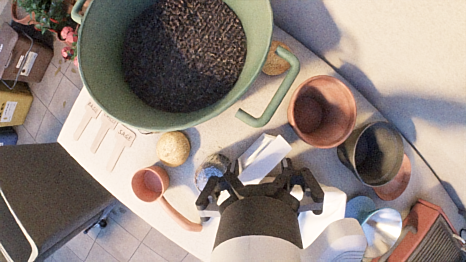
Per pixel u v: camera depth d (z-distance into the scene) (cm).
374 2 20.0
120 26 27.6
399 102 33.7
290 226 14.0
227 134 41.9
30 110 132.1
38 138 133.2
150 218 43.6
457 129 24.4
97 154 43.1
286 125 41.4
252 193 21.0
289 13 35.3
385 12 20.0
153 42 29.7
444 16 13.5
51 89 130.2
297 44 40.2
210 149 42.2
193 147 42.2
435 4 13.4
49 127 132.2
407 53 22.7
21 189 52.8
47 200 61.2
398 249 35.8
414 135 38.1
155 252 135.0
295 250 12.0
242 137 41.8
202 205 20.4
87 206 79.9
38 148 72.5
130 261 136.5
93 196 87.6
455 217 41.2
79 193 80.3
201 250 43.7
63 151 87.0
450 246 33.1
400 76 27.8
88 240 136.9
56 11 74.4
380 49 26.6
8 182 48.9
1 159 50.8
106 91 24.7
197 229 40.3
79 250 138.1
